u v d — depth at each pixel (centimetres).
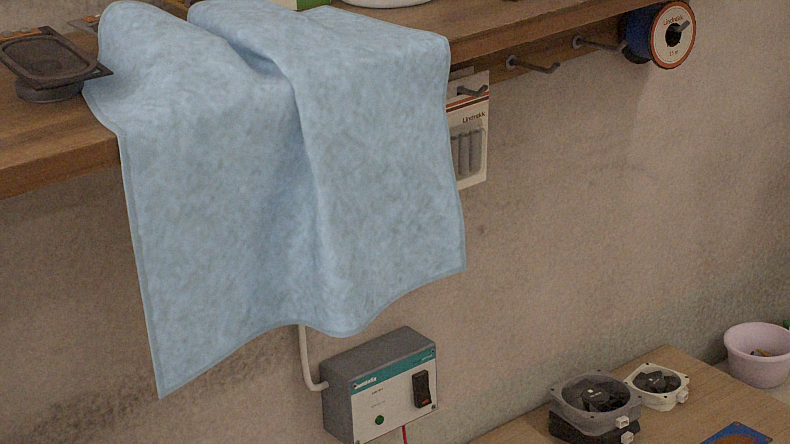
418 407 135.2
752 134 165.1
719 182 164.2
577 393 151.6
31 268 110.0
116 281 115.4
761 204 171.2
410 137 99.5
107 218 112.8
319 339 132.1
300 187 96.5
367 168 97.3
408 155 99.6
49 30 97.0
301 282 99.4
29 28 103.2
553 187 145.9
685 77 153.7
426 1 108.4
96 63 89.8
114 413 119.8
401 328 137.8
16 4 102.0
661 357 165.0
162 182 88.0
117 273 115.2
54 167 83.3
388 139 97.8
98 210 112.1
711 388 158.5
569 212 148.9
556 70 140.3
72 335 114.5
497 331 147.9
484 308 145.4
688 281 166.9
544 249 148.3
